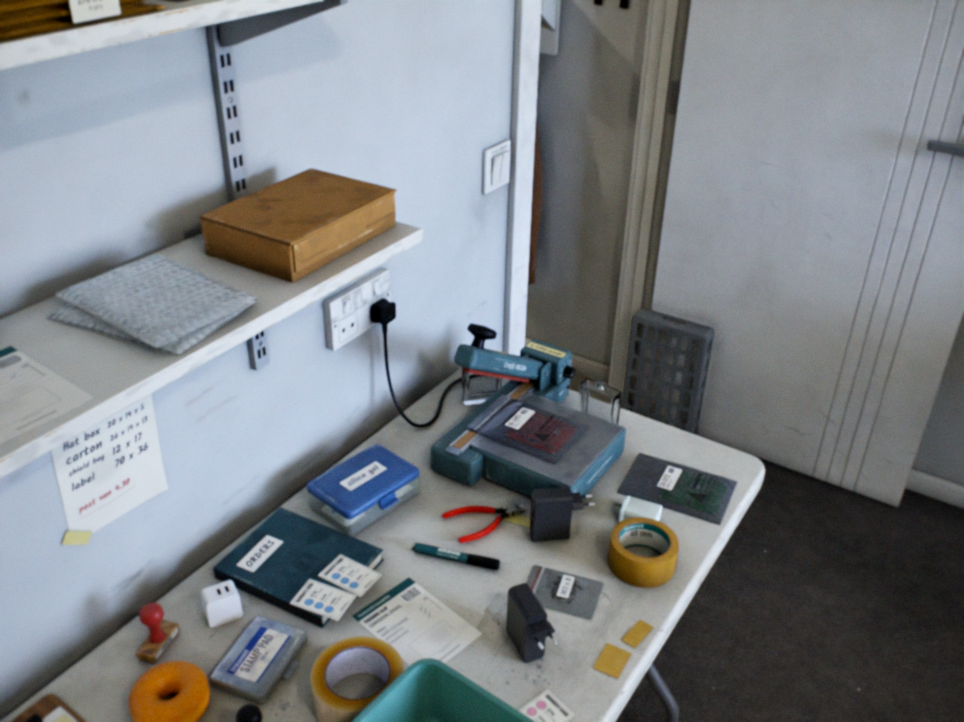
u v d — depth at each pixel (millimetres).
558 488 1349
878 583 2332
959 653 2140
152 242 1107
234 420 1331
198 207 1152
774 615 2233
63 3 705
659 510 1400
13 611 1096
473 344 1419
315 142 1297
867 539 2473
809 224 2367
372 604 1259
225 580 1284
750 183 2408
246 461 1381
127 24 730
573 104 2740
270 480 1445
